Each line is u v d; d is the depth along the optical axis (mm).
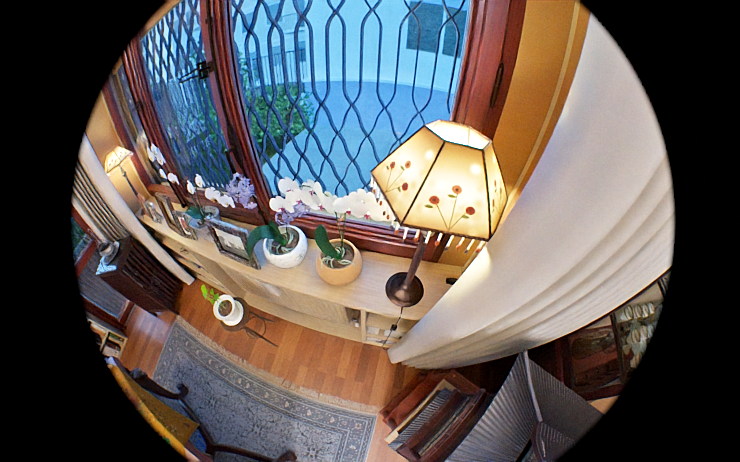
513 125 371
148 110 482
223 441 575
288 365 1144
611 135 76
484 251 287
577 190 125
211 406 753
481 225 282
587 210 116
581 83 87
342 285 692
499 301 252
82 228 483
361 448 752
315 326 1355
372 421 905
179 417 344
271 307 1418
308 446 724
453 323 388
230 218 932
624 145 66
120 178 713
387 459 692
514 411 177
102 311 608
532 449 100
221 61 353
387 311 670
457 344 487
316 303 1021
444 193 281
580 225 125
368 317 920
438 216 289
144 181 932
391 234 759
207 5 195
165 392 535
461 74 335
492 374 1004
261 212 777
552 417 138
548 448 86
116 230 797
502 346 393
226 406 797
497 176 309
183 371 865
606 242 124
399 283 710
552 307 233
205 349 1069
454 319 384
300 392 1015
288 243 720
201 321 1230
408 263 812
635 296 252
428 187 283
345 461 668
